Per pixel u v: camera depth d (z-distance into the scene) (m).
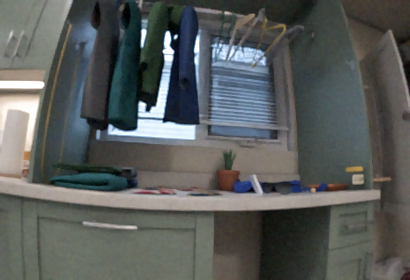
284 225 1.043
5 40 0.886
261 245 1.260
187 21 0.799
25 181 0.662
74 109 0.934
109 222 0.605
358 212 0.763
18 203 0.555
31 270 0.521
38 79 1.011
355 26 1.811
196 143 1.377
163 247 0.627
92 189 0.644
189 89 0.987
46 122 0.680
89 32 0.988
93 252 0.584
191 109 0.981
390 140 1.244
